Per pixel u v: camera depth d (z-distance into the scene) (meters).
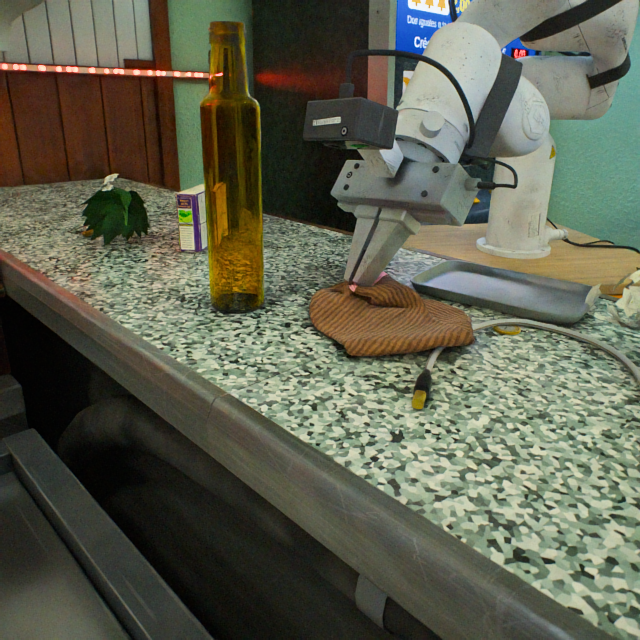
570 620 0.218
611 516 0.273
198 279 0.605
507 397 0.380
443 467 0.307
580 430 0.344
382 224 0.514
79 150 1.229
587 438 0.336
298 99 1.349
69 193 1.087
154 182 1.369
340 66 1.232
